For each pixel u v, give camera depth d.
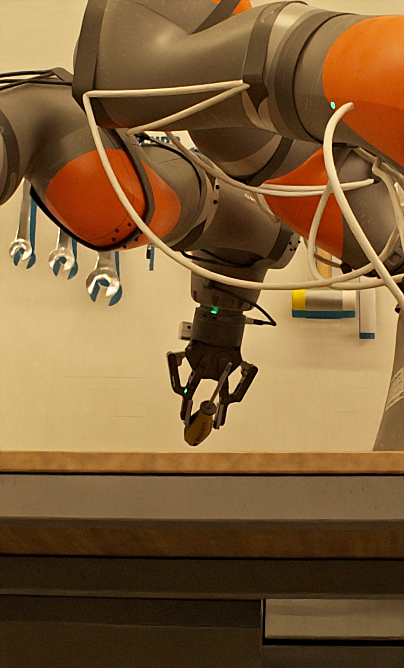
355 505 0.997
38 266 2.379
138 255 2.374
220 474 1.020
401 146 1.229
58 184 1.615
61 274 2.371
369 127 1.249
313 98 1.309
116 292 2.309
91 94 1.467
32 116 1.573
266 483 1.009
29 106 1.577
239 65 1.375
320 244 1.811
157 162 1.746
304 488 1.005
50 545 1.312
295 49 1.331
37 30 2.560
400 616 1.457
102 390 2.298
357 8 2.534
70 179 1.607
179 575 1.336
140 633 2.181
